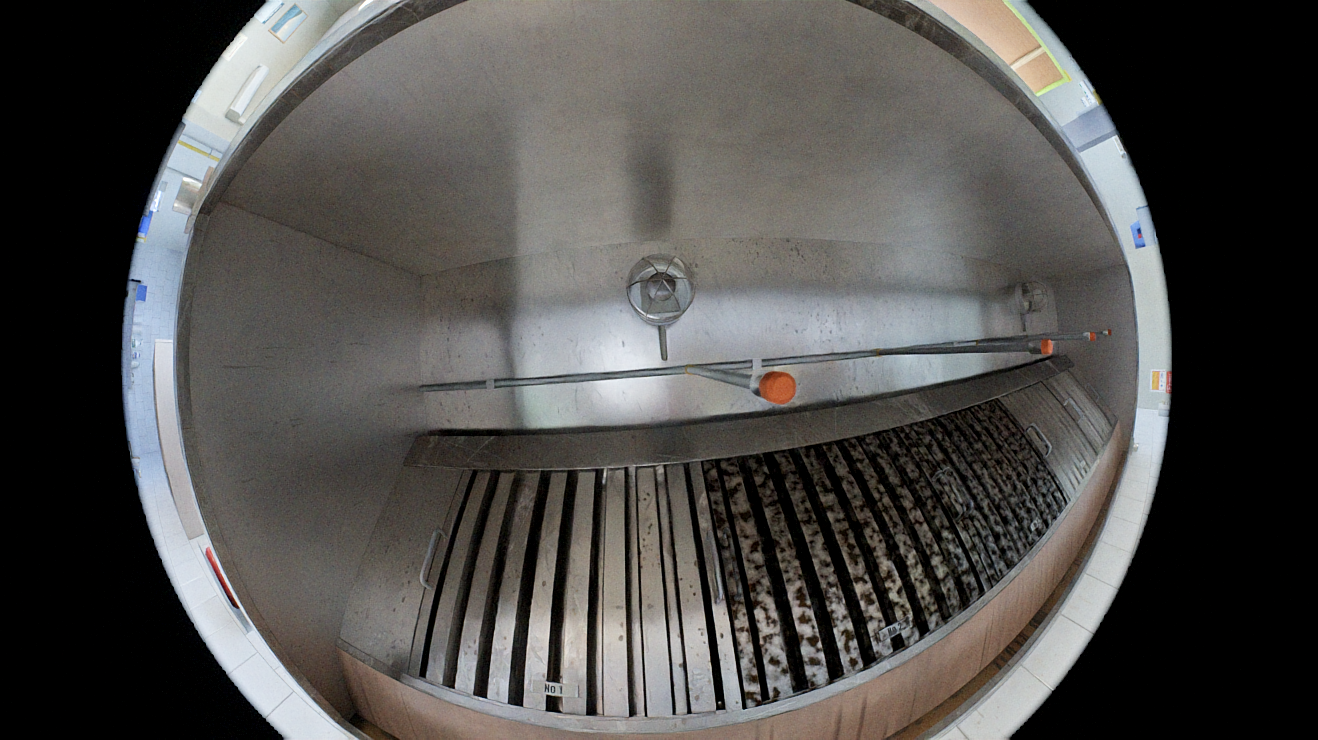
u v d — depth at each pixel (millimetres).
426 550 435
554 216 544
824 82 220
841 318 722
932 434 570
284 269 289
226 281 162
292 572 209
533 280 722
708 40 186
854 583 356
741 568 425
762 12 145
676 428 669
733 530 483
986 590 235
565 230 615
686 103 280
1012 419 517
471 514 512
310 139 159
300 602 193
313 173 213
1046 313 722
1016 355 722
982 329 722
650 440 647
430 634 313
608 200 509
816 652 282
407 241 509
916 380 722
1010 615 170
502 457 622
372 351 541
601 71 224
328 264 399
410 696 199
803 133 320
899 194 437
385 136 225
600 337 722
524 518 512
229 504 132
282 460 269
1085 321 494
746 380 267
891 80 184
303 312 345
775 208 559
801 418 658
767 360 686
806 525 461
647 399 722
